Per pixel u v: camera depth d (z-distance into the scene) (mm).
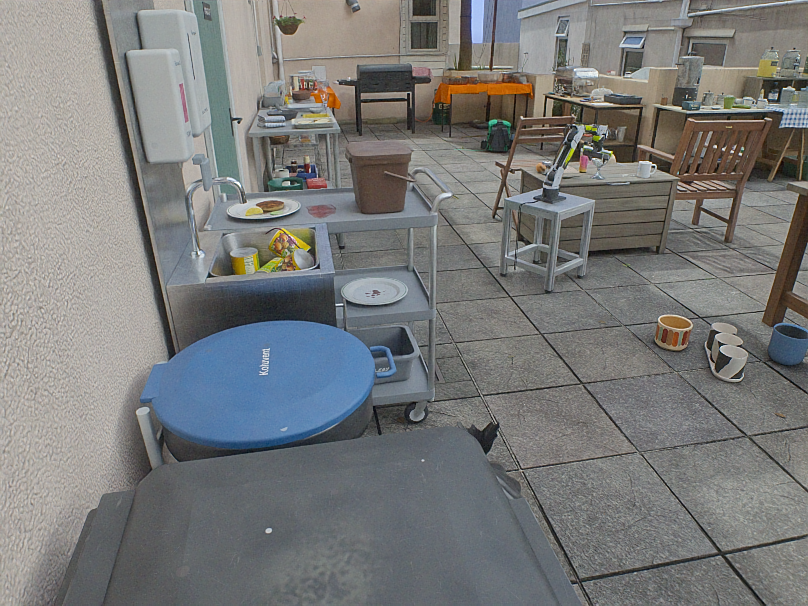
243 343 1138
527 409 2317
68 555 752
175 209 1434
